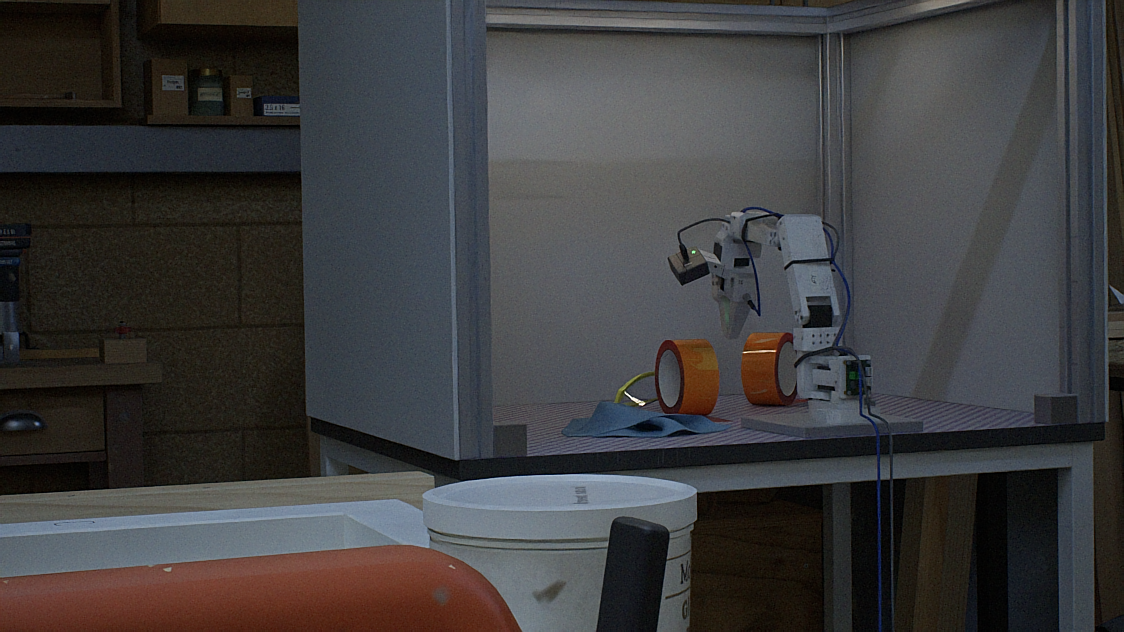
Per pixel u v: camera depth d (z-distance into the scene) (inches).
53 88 161.25
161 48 164.55
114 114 163.32
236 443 167.64
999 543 132.72
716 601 125.75
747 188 116.74
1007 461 93.89
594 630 29.55
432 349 85.54
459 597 19.13
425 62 85.33
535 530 29.32
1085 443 95.53
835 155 117.11
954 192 107.28
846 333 117.69
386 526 43.33
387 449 93.35
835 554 117.68
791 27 115.80
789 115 117.66
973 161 105.47
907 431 91.90
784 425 91.59
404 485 59.66
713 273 103.63
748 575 126.51
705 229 115.78
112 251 163.54
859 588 137.50
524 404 111.83
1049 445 94.76
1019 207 101.64
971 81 105.44
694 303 115.64
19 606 17.47
